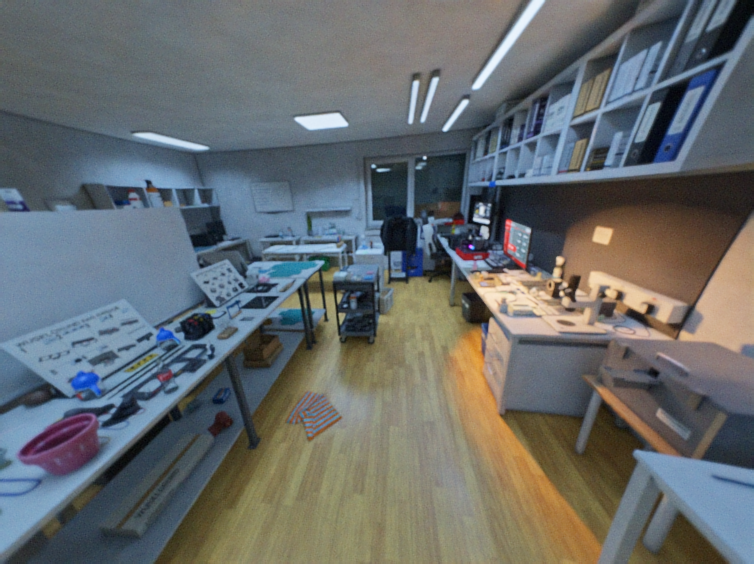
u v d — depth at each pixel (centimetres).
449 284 452.8
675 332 151.9
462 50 198.6
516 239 273.9
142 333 149.8
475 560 123.6
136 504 130.9
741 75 111.4
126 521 125.2
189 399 227.2
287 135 423.9
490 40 190.0
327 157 514.5
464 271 287.4
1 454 90.1
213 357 138.3
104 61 197.8
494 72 242.2
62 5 149.3
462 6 153.4
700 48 124.8
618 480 153.6
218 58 189.9
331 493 150.3
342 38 171.8
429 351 271.5
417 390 220.4
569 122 195.9
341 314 365.2
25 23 165.9
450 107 332.1
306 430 188.0
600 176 164.6
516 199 340.5
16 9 156.0
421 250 500.4
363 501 145.8
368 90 257.1
